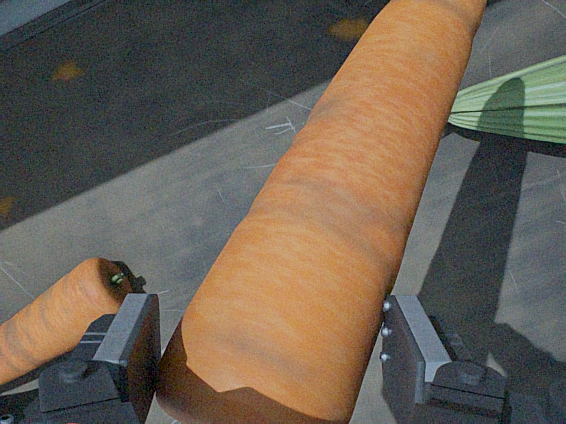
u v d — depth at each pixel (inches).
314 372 5.69
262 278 5.94
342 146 6.50
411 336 5.49
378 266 6.25
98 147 16.05
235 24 15.40
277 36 15.30
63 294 14.91
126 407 3.98
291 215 6.25
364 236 6.20
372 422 15.73
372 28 7.52
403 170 6.56
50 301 15.06
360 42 7.50
